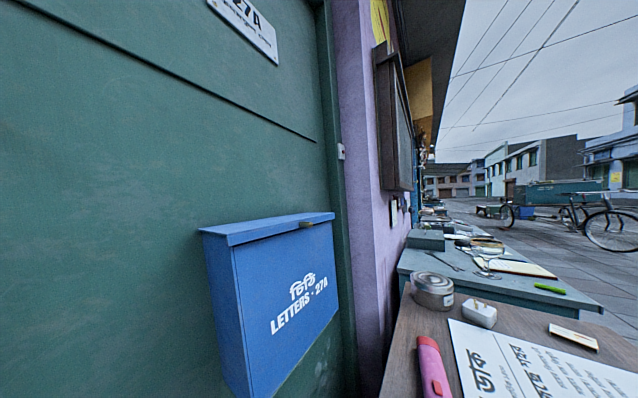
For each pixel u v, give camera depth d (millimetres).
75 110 151
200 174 233
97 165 160
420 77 1466
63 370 142
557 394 231
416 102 1505
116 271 168
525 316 381
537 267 567
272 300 232
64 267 144
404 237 1228
